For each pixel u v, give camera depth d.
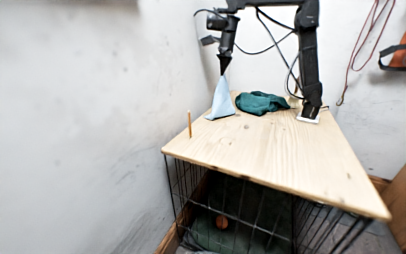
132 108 0.402
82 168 0.320
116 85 0.350
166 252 0.714
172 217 0.741
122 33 0.338
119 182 0.414
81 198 0.331
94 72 0.304
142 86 0.417
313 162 0.448
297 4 0.511
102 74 0.318
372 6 0.661
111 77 0.336
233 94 1.038
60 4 0.240
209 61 0.755
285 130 0.611
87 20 0.276
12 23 0.203
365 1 0.704
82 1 0.264
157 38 0.430
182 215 0.779
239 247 0.763
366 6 0.710
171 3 0.450
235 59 1.038
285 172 0.414
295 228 0.840
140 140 0.451
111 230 0.423
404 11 0.673
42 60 0.235
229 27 0.570
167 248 0.715
